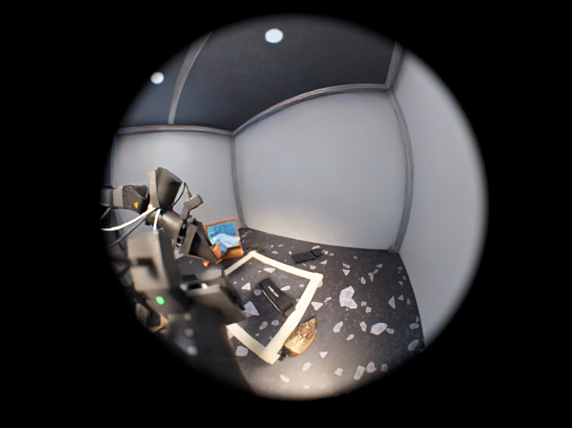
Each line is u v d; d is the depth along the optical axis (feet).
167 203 0.382
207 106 2.277
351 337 0.330
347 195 1.466
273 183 2.045
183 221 0.438
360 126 1.083
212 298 0.173
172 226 0.402
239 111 3.569
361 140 1.149
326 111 1.227
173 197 0.428
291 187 1.880
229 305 0.204
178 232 0.398
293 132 1.585
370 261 1.179
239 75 1.412
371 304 0.579
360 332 0.345
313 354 0.253
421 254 0.543
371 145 1.100
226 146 2.212
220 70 0.891
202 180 1.803
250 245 1.953
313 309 0.710
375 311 0.484
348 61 0.905
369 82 1.524
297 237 2.098
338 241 1.704
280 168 1.888
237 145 2.317
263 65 1.249
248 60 0.902
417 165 0.686
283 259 1.537
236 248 1.577
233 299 0.273
